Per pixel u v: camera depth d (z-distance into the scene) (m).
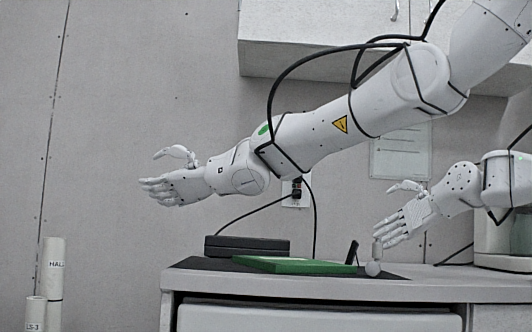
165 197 0.972
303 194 1.465
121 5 1.543
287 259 1.097
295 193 1.381
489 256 1.239
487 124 1.514
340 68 1.383
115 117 1.490
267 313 0.840
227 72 1.518
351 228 1.459
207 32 1.535
